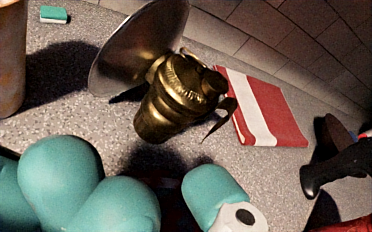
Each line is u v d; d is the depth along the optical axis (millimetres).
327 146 401
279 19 380
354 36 426
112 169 189
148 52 161
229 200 61
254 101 382
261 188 273
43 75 202
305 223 277
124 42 141
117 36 135
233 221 54
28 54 205
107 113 220
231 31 399
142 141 223
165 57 178
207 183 67
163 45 169
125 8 334
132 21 135
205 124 288
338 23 392
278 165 322
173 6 156
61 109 194
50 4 265
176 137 250
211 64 388
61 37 243
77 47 248
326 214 318
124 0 321
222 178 69
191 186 70
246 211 58
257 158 304
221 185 66
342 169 281
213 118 304
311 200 317
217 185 66
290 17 376
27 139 161
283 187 298
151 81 184
